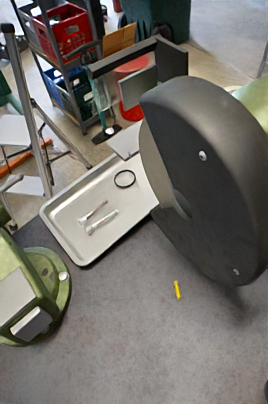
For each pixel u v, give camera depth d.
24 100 1.086
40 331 0.377
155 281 0.462
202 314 0.438
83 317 0.432
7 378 0.386
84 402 0.376
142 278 0.464
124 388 0.386
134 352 0.410
